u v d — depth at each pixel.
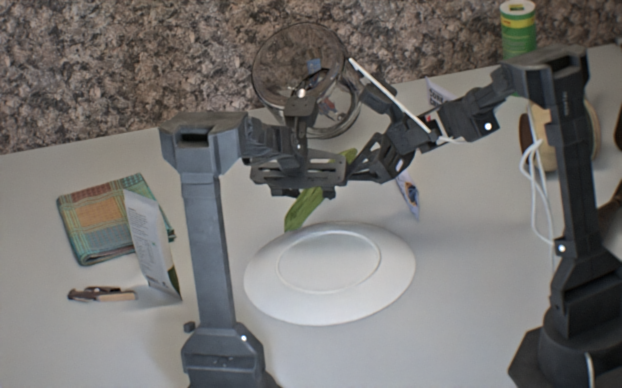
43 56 2.218
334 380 1.561
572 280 1.399
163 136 1.354
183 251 1.903
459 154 2.032
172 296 1.793
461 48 2.288
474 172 1.971
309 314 1.682
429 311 1.660
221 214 1.358
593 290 1.415
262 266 1.798
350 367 1.580
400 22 2.251
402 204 1.922
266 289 1.746
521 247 1.757
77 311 1.797
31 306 1.826
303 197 1.826
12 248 1.989
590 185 1.383
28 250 1.976
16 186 2.181
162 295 1.802
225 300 1.381
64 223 2.015
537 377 1.478
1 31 2.187
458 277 1.719
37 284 1.880
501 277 1.700
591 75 2.208
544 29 2.285
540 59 1.357
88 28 2.200
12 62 2.217
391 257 1.762
